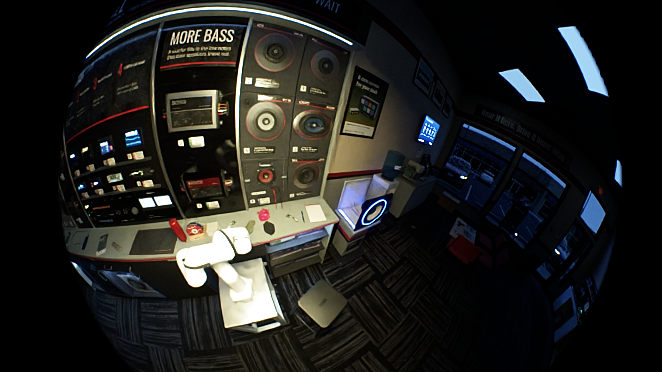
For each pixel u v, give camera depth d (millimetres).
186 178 557
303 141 967
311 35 575
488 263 1319
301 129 906
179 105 371
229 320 381
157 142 375
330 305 727
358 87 1249
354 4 454
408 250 2049
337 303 748
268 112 721
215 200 780
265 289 614
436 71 1740
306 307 682
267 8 310
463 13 582
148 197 414
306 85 757
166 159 456
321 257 1559
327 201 1943
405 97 1690
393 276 1593
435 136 2965
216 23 271
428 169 3067
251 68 534
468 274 1620
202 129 543
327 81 809
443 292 1363
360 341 844
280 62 597
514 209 2036
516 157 1951
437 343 731
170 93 326
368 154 1896
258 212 940
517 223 1923
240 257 777
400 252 1990
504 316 685
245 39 413
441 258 1949
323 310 688
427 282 1525
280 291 1163
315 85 786
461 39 1086
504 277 1413
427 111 2193
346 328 958
